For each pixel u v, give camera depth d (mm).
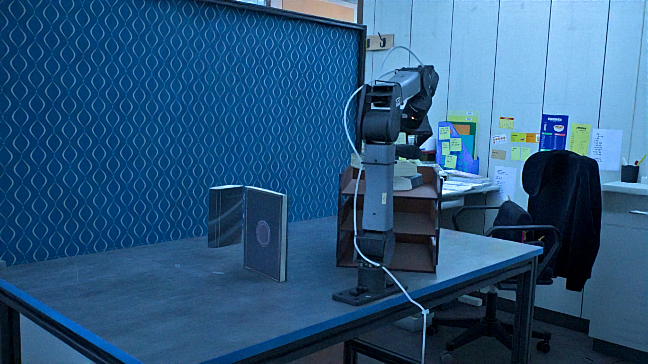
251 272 1519
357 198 1892
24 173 1505
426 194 1598
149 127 1741
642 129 2981
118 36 1642
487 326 2911
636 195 2771
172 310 1221
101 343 1067
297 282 1446
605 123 3098
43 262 1545
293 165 2178
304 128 2197
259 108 2032
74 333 1166
